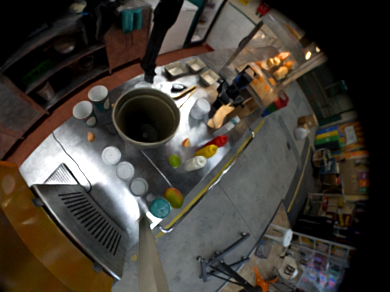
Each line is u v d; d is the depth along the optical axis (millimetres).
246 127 767
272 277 2129
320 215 1914
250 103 632
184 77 663
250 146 1959
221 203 1738
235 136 731
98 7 115
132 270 1380
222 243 1725
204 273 1472
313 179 2866
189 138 645
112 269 260
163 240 1503
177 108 408
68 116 1257
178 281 1525
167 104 438
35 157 441
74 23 485
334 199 2703
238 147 1876
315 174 2735
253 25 999
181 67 646
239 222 1822
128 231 545
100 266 240
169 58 1654
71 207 311
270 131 2181
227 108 731
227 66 643
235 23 1142
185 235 1579
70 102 1261
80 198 402
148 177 583
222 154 695
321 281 1555
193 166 517
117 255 333
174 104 410
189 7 869
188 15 1005
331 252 1236
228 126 565
